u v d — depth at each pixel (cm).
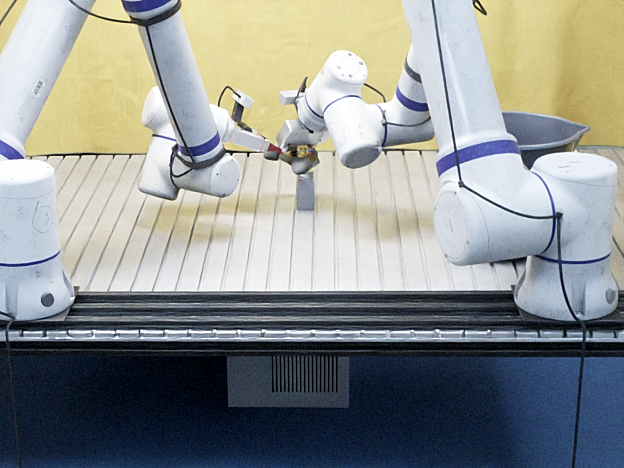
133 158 384.5
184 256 307.7
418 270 291.5
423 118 304.5
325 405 338.7
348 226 320.7
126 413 341.4
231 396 340.7
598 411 329.5
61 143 391.7
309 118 317.1
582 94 369.4
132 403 346.6
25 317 268.4
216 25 373.6
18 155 279.5
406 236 312.2
